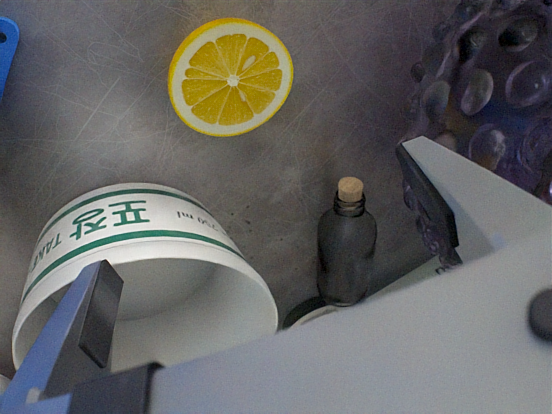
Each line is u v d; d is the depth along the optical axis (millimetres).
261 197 289
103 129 222
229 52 212
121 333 307
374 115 278
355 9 226
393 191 330
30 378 87
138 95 217
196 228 224
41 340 99
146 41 201
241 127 242
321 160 287
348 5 224
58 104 204
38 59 186
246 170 271
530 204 74
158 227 210
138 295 303
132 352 300
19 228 238
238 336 288
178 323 316
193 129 241
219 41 206
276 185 287
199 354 299
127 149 234
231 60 215
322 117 265
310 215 315
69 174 230
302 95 251
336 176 300
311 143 275
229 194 278
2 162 210
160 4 192
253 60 219
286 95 239
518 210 74
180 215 229
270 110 241
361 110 272
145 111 224
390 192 329
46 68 190
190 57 206
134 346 304
